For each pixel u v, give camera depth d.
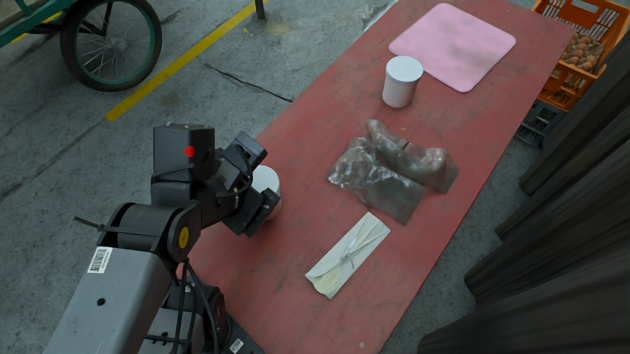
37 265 1.392
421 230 0.636
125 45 1.636
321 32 2.000
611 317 0.381
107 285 0.287
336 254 0.617
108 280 0.290
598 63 1.368
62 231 1.460
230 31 2.029
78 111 1.775
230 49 1.956
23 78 1.906
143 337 0.293
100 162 1.621
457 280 1.316
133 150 1.647
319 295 0.587
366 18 2.047
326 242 0.631
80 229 1.462
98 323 0.269
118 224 0.332
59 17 2.058
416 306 1.276
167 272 0.326
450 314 1.259
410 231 0.635
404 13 0.926
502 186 1.498
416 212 0.653
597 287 0.404
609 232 0.603
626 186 0.548
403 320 1.255
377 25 0.905
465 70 0.816
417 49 0.854
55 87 1.863
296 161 0.714
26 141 1.695
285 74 1.850
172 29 2.056
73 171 1.602
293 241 0.633
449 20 0.902
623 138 0.720
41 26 1.428
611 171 0.563
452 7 0.927
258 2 1.970
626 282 0.363
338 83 0.812
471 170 0.692
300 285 0.596
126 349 0.268
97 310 0.275
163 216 0.327
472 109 0.765
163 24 2.081
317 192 0.679
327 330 0.560
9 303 1.322
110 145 1.666
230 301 0.586
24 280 1.364
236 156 0.452
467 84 0.795
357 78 0.818
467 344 0.753
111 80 1.727
